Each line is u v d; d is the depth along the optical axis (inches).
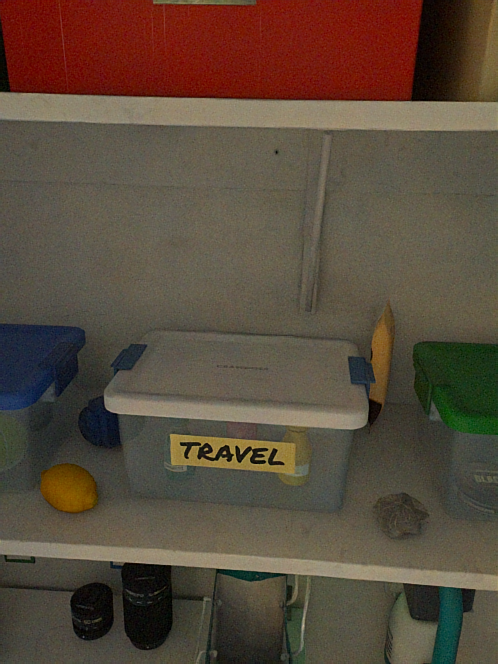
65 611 39.95
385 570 22.65
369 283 32.60
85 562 41.30
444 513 25.61
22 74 18.84
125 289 33.85
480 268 31.84
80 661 36.50
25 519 24.75
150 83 18.56
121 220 32.43
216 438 24.35
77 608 37.13
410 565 22.68
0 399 23.81
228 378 25.90
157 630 36.30
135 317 34.43
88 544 23.42
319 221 25.04
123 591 36.51
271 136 29.50
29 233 33.11
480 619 40.32
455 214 30.93
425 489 27.16
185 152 30.11
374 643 41.84
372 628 41.38
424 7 25.08
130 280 33.63
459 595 30.24
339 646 42.20
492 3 17.02
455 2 20.63
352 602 40.71
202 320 34.17
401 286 32.53
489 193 29.68
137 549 23.26
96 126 30.00
